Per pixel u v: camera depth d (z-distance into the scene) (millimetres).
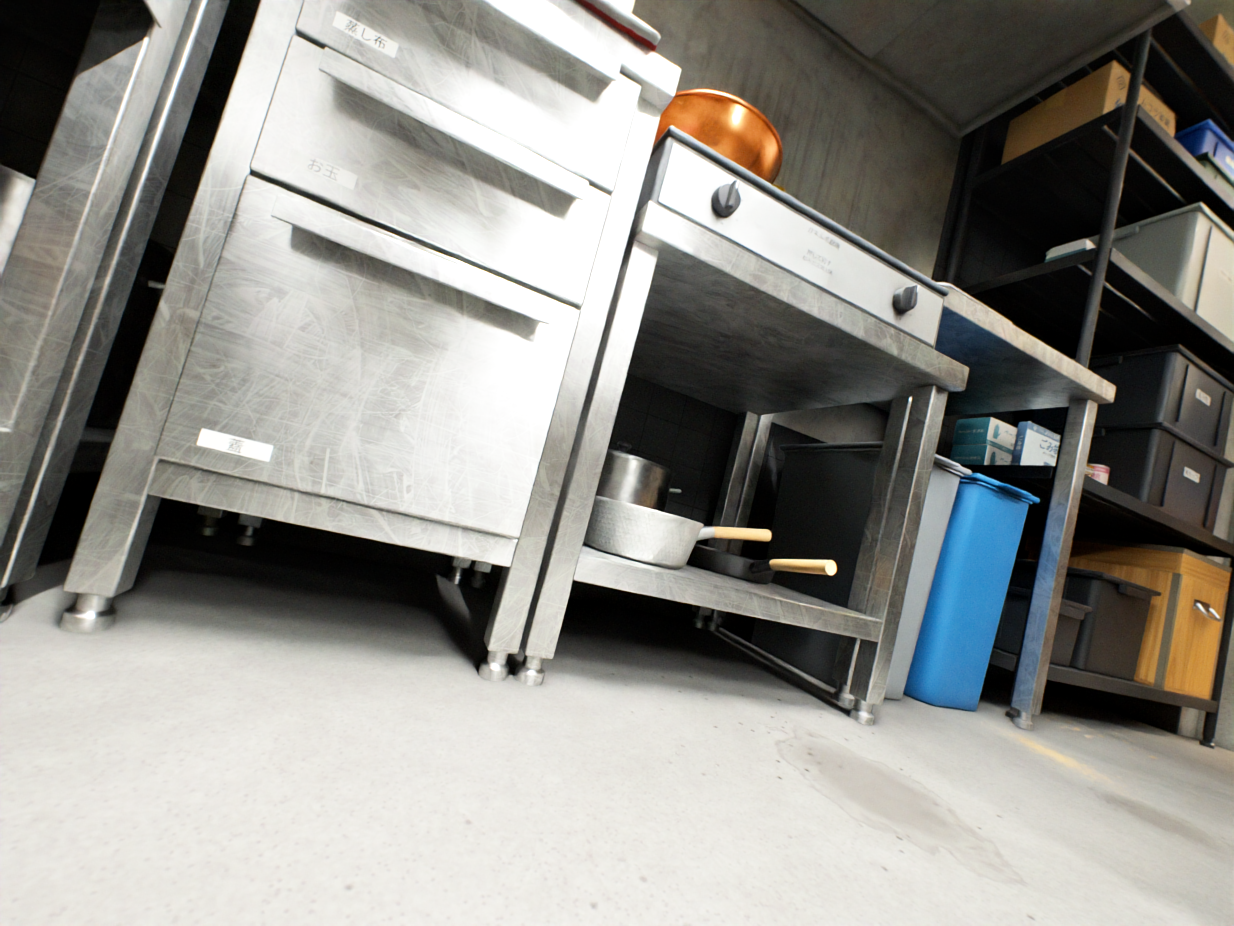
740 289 718
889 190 1609
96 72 404
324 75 512
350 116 521
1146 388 1520
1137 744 1288
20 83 869
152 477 484
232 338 489
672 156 705
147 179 469
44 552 643
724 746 593
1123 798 798
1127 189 1566
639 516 722
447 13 553
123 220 461
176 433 474
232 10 693
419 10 542
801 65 1473
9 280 388
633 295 660
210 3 486
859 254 834
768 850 408
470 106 563
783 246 777
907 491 861
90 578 468
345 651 581
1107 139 1422
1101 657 1385
